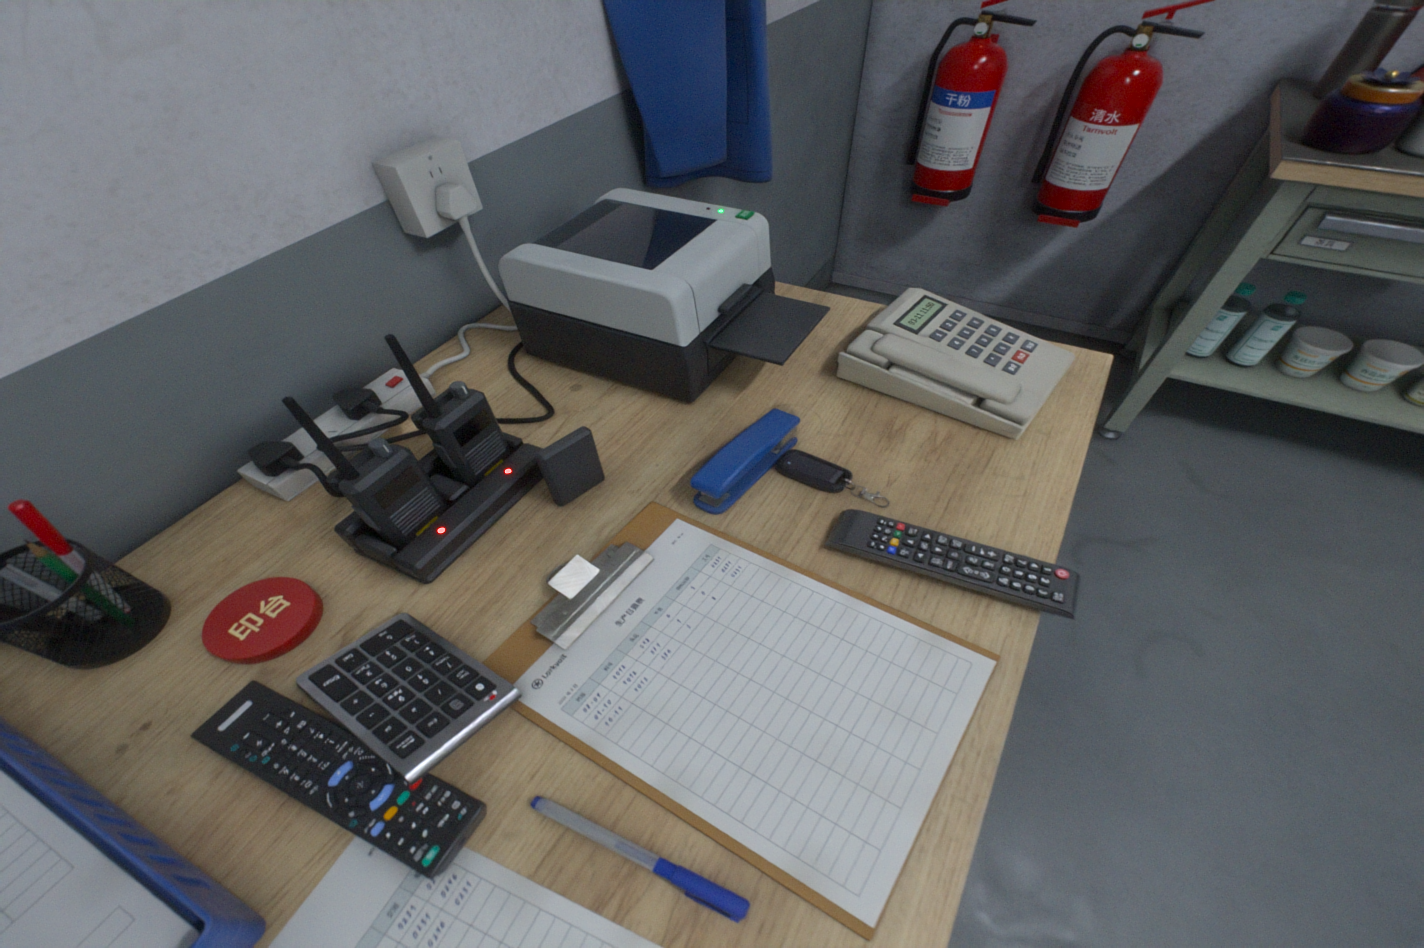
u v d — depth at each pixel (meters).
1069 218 1.568
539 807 0.419
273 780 0.426
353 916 0.387
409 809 0.411
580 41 0.814
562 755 0.450
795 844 0.406
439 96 0.678
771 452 0.648
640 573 0.552
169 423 0.581
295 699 0.484
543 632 0.506
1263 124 1.404
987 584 0.516
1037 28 1.449
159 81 0.479
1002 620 0.516
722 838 0.409
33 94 0.427
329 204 0.625
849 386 0.729
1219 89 1.392
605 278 0.616
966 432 0.671
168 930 0.374
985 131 1.550
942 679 0.480
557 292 0.662
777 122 1.378
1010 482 0.620
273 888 0.398
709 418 0.696
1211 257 1.646
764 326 0.694
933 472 0.632
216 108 0.516
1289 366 1.479
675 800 0.425
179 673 0.501
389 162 0.643
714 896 0.381
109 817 0.400
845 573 0.551
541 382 0.747
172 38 0.476
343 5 0.565
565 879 0.398
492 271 0.844
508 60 0.734
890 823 0.413
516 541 0.584
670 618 0.521
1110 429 1.629
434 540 0.546
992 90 1.463
